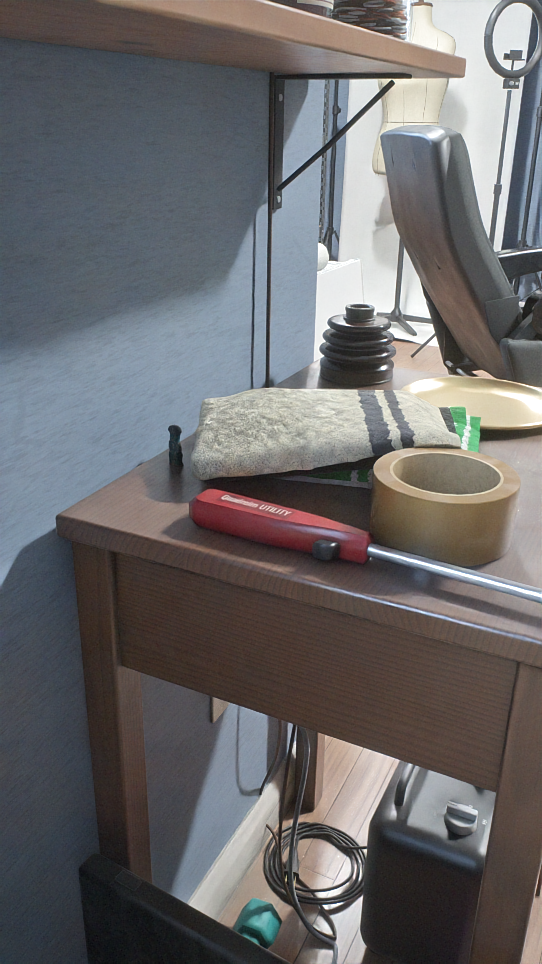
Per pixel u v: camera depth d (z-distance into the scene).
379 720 0.581
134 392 0.721
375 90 4.368
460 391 0.925
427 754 0.573
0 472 0.588
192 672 0.648
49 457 0.633
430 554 0.558
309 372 0.992
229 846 1.129
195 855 1.041
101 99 0.609
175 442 0.706
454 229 2.112
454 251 2.136
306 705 0.607
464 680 0.538
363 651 0.566
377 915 1.021
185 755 0.957
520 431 0.811
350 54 0.585
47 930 0.760
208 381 0.837
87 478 0.683
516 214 4.491
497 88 4.108
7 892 0.692
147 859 0.795
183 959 0.680
